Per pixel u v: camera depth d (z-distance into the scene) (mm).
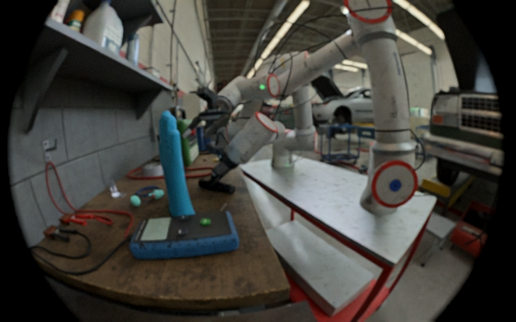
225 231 291
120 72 532
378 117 334
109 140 697
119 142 797
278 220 1790
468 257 489
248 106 635
